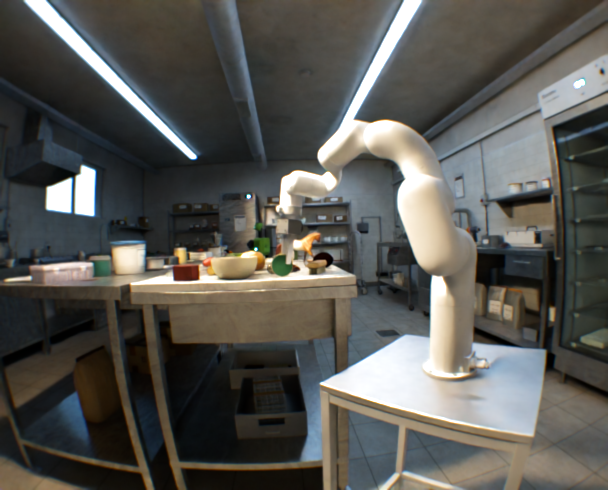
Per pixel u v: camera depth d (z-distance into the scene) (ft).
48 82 7.495
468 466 3.528
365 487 3.454
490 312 8.907
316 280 3.223
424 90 11.141
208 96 11.110
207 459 3.276
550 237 6.501
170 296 3.083
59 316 10.416
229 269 3.205
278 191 21.603
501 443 1.214
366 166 22.138
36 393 5.172
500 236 10.538
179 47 7.633
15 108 7.769
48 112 8.553
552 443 3.446
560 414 4.128
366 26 7.307
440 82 10.371
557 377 5.504
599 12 4.026
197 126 14.104
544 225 8.292
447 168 14.428
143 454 2.933
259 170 21.471
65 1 4.423
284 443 3.705
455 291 1.916
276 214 21.586
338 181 3.097
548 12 5.334
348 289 3.247
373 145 2.247
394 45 7.863
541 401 4.753
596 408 3.863
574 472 2.633
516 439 1.160
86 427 3.533
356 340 10.141
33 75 6.770
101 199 15.468
